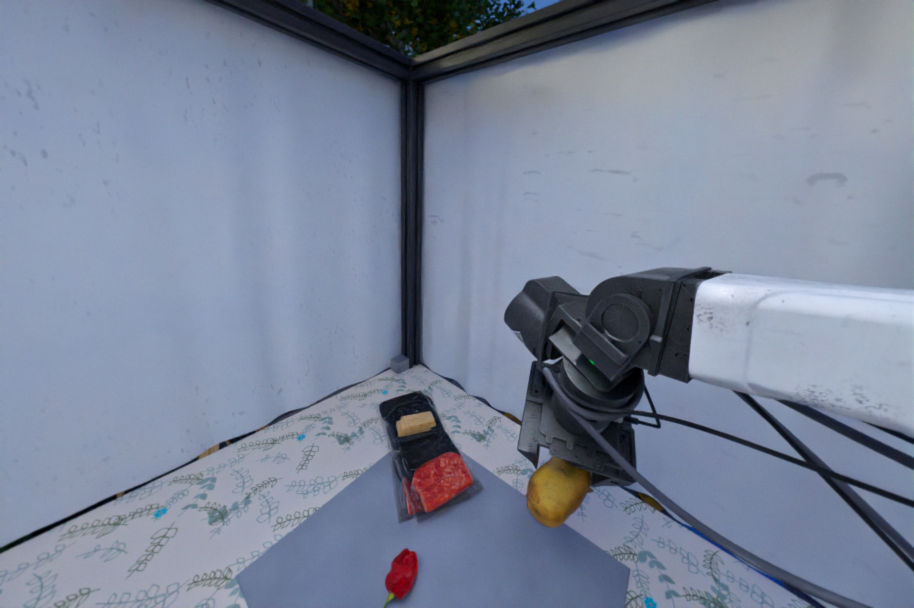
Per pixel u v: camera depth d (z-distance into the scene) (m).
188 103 0.427
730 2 0.344
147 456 0.478
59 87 0.343
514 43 0.473
